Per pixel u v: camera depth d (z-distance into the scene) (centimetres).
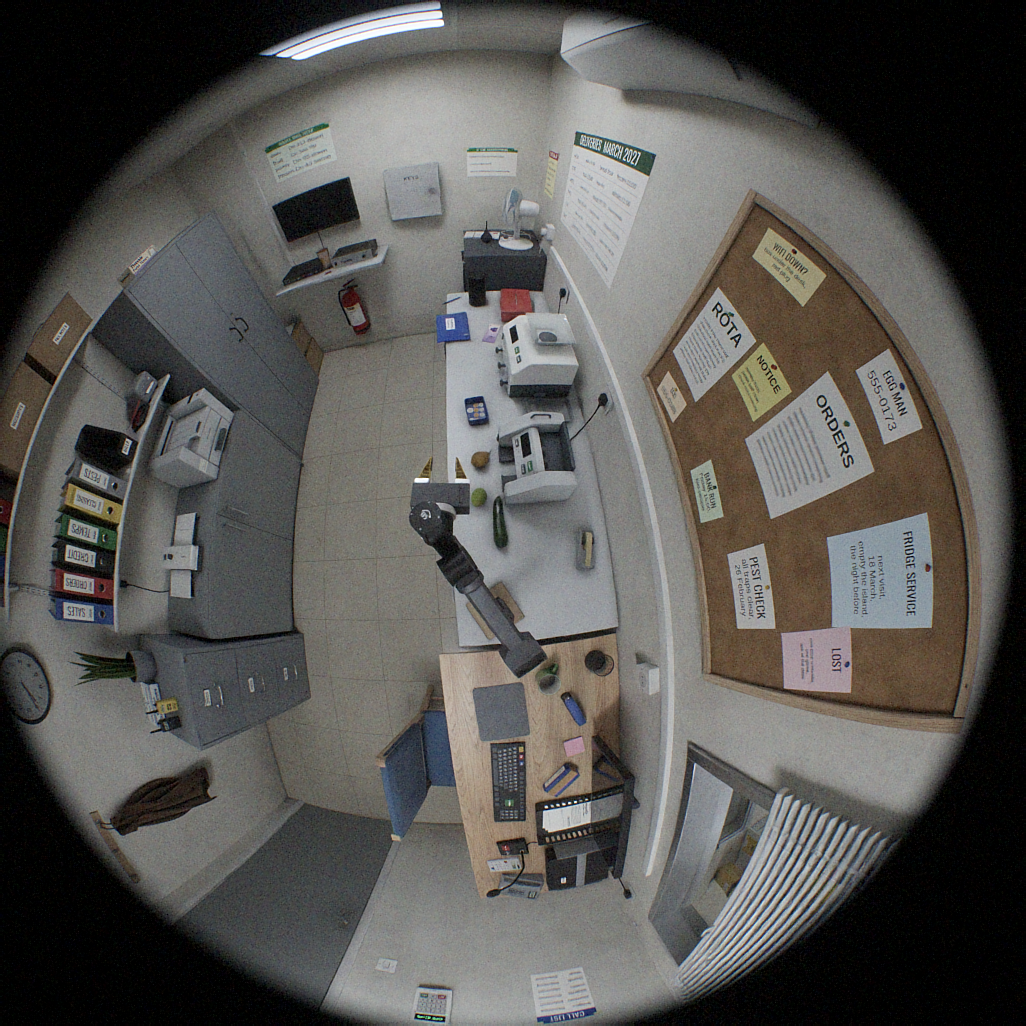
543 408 121.7
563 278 107.3
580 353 114.0
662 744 60.4
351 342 221.2
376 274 159.4
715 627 48.4
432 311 205.9
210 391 99.4
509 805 81.4
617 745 90.0
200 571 95.4
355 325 188.3
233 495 116.6
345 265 129.2
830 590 21.9
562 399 121.0
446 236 138.6
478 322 136.2
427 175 86.7
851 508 18.7
